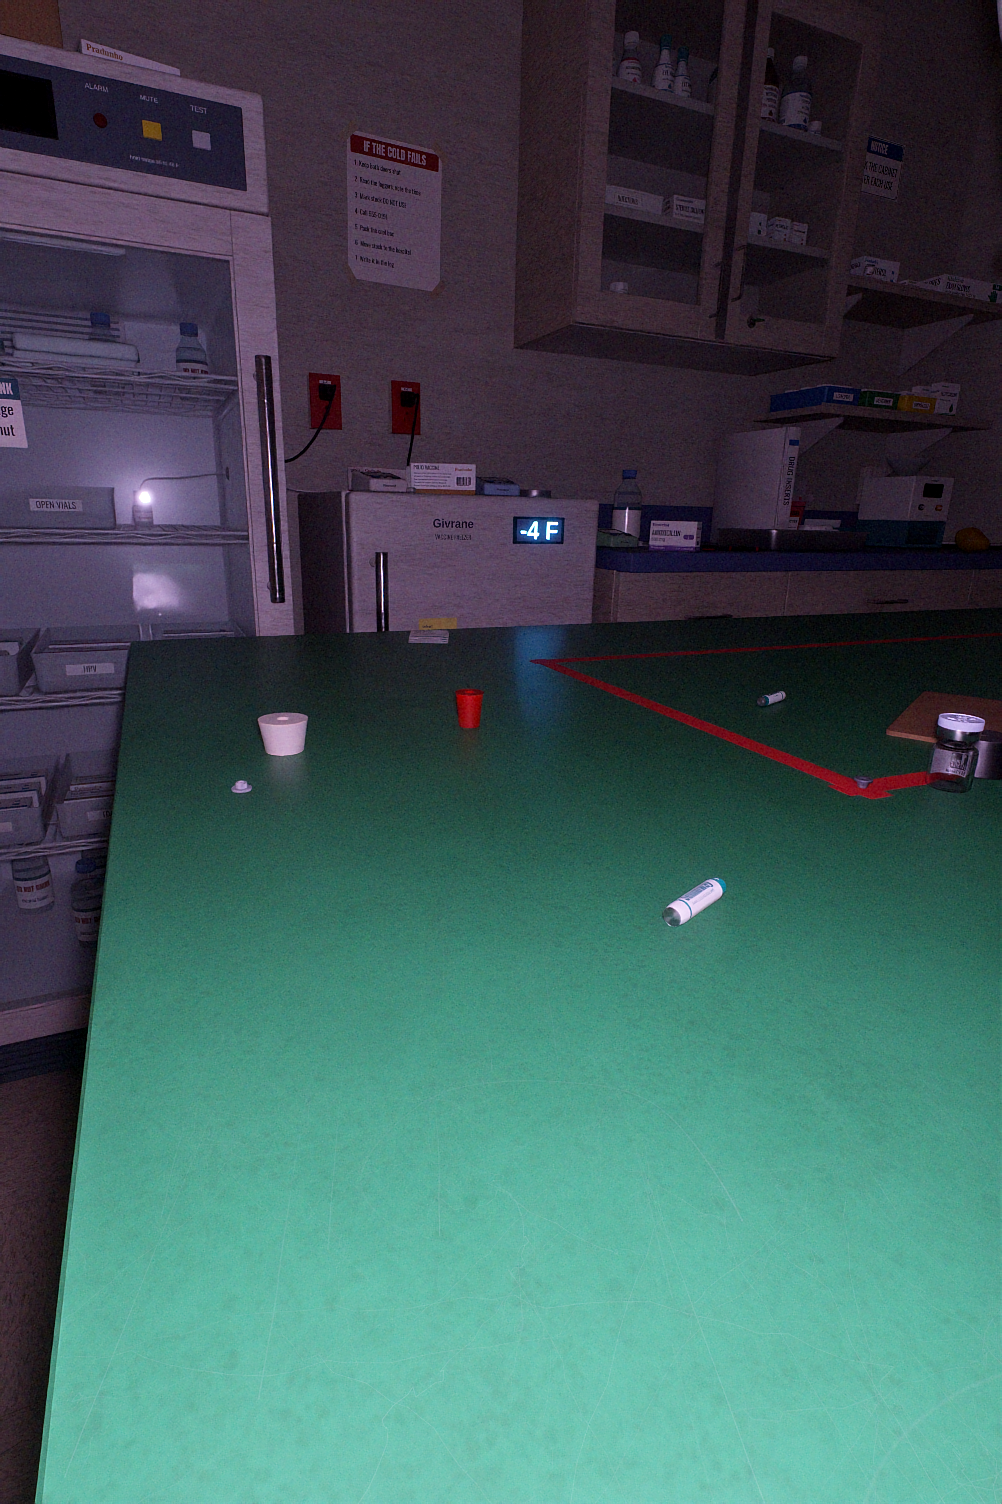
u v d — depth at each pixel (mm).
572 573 1516
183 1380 162
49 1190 1125
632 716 709
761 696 757
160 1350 168
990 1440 155
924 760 598
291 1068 253
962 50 2175
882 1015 288
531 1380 164
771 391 2239
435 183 1721
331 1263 188
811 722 703
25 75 924
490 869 398
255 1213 201
